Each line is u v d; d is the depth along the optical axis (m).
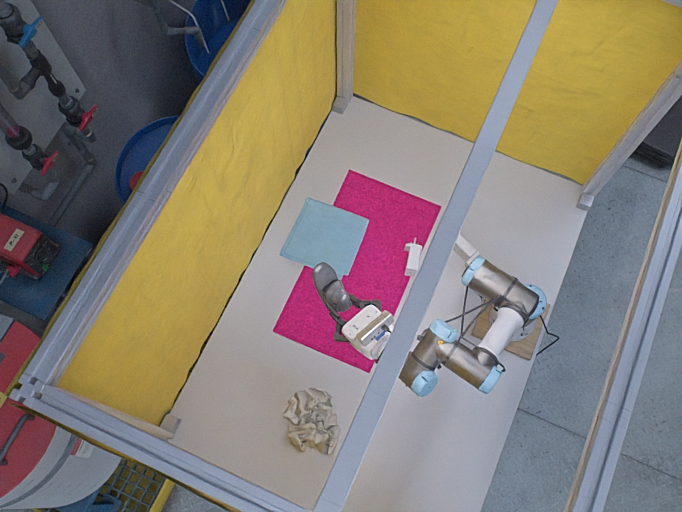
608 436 1.025
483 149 1.165
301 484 1.805
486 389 1.445
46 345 1.051
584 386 2.746
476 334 1.940
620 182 3.071
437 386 1.902
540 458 2.645
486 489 1.808
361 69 2.093
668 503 2.594
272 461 1.825
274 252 2.034
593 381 2.753
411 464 1.827
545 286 2.010
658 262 1.115
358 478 1.813
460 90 1.971
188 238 1.482
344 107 2.190
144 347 1.493
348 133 2.181
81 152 2.190
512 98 1.202
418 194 2.109
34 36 1.733
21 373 1.045
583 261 2.935
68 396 1.025
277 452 1.833
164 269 1.418
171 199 1.313
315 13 1.676
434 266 1.089
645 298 1.093
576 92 1.763
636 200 3.041
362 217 2.064
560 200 2.109
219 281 1.830
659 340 2.817
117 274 1.119
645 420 2.702
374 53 1.985
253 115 1.549
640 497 2.600
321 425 1.847
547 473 2.626
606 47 1.584
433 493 1.802
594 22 1.531
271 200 1.981
